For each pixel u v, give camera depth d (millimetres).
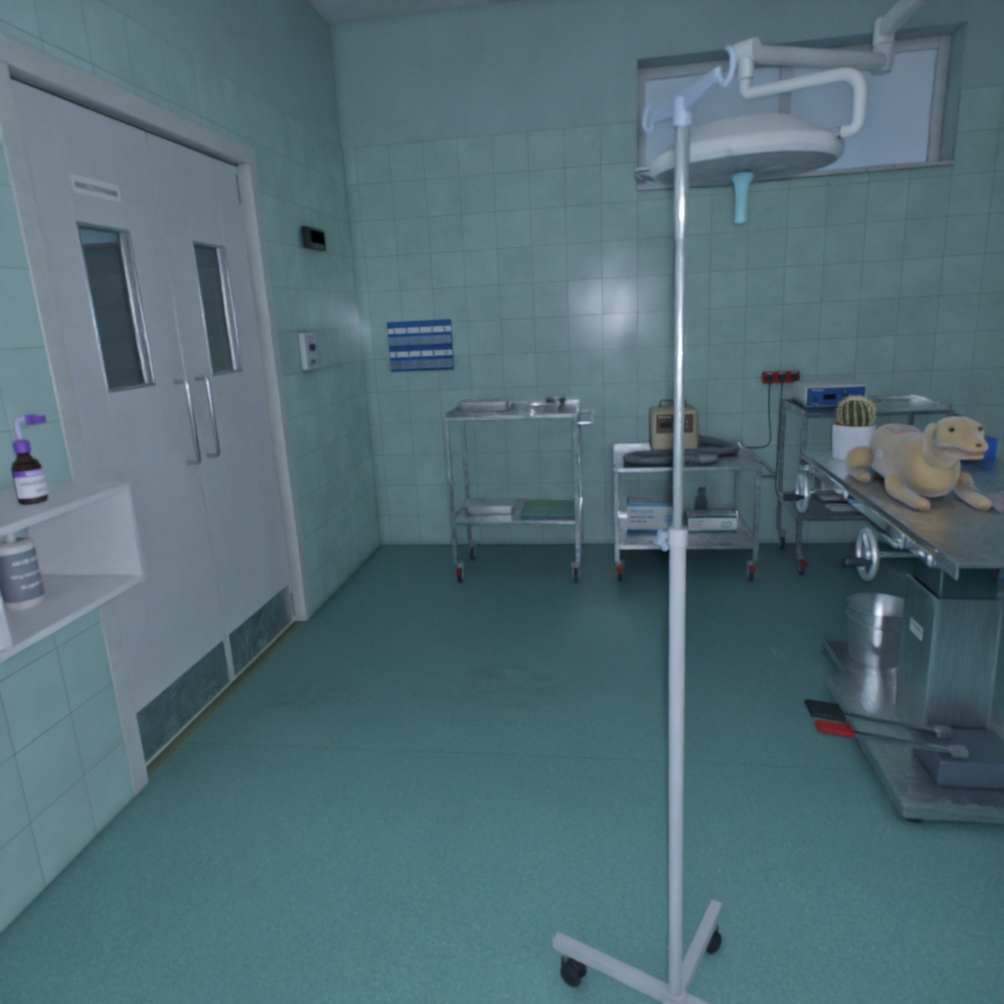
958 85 3780
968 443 1826
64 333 2138
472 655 3191
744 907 1793
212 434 2913
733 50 935
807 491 2449
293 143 3594
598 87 3993
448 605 3761
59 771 2035
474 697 2838
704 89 1004
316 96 3908
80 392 2198
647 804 2177
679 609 1259
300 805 2257
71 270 2171
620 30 3911
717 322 4198
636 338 4284
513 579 4083
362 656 3238
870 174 3905
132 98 2382
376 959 1702
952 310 4012
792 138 1953
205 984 1664
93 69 2213
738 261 4102
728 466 3743
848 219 3973
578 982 1589
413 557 4554
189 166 2787
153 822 2219
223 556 2982
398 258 4365
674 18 3862
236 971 1692
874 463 2326
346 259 4288
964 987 1567
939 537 1743
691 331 4230
